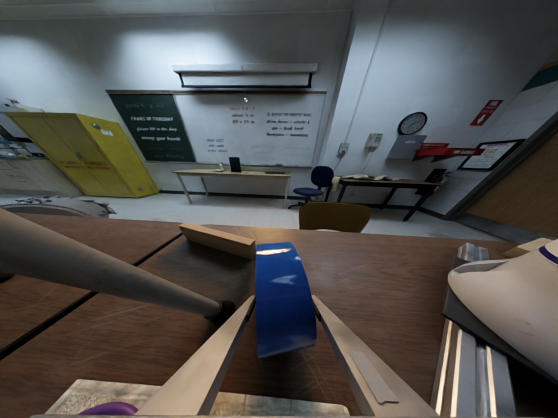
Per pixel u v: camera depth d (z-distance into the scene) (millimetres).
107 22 1398
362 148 1720
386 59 1242
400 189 2032
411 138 1545
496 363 116
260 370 122
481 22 1084
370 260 265
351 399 108
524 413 105
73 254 54
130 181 2199
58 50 1554
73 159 1955
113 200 2207
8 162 1943
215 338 68
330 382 116
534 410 106
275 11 1270
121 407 97
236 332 73
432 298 193
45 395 106
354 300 187
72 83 1735
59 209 987
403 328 157
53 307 166
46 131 1732
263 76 1489
